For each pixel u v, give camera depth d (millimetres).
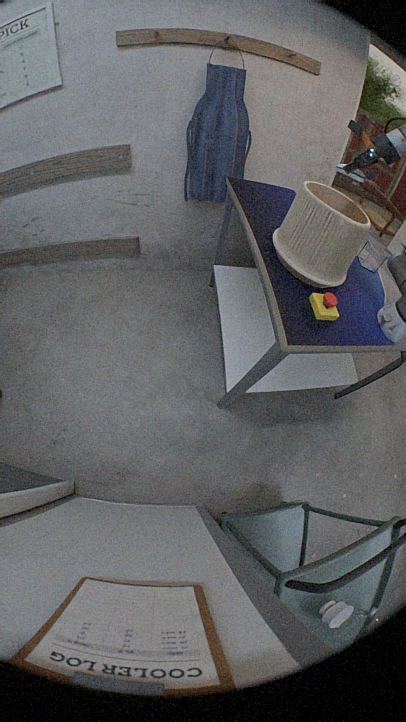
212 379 1299
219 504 937
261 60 393
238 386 863
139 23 267
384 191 2956
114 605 155
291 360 1098
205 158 902
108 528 561
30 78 436
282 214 762
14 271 1691
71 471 1028
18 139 742
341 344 468
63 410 1206
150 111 718
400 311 412
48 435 1126
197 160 921
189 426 1166
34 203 1147
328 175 871
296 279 576
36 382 1288
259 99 595
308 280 553
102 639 71
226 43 342
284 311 519
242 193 838
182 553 400
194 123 728
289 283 567
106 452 1094
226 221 1135
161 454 1092
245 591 193
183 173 1037
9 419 1156
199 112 686
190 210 1257
